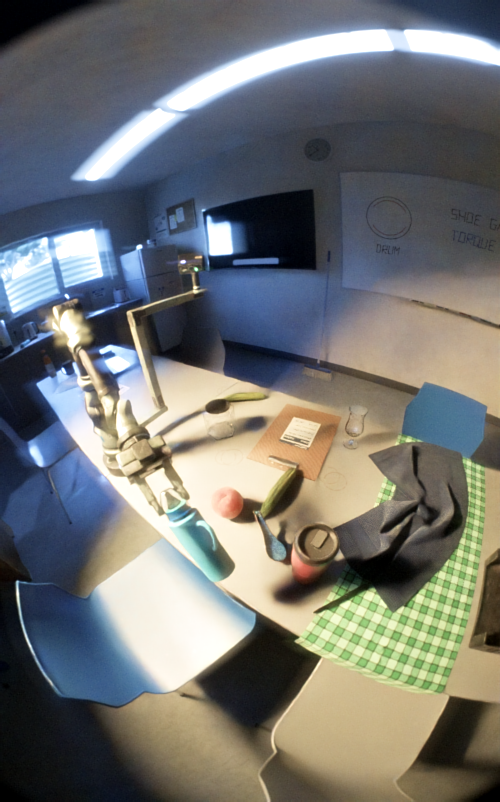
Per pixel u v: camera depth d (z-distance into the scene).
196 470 0.780
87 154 1.142
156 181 2.461
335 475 0.714
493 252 1.055
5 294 2.016
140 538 1.322
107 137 0.990
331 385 2.506
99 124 0.765
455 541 0.465
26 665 0.557
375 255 1.762
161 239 3.142
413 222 1.371
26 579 0.970
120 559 1.205
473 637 0.252
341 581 0.464
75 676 0.283
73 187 1.730
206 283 3.160
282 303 2.673
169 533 0.604
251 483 0.723
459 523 0.501
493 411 1.703
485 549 0.418
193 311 3.622
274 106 0.916
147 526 1.390
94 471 1.784
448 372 1.889
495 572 0.355
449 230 1.213
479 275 1.251
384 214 1.479
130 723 0.464
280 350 3.063
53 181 1.357
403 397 2.240
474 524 0.486
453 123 0.501
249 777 0.266
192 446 0.872
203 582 0.731
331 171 1.474
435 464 0.681
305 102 0.824
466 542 0.454
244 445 0.855
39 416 2.508
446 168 0.876
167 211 2.743
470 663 0.212
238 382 1.207
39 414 2.502
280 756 0.218
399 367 2.218
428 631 0.317
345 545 0.533
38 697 0.424
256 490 0.702
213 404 0.856
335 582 0.466
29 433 2.295
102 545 1.272
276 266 2.366
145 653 0.518
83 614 0.540
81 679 0.287
